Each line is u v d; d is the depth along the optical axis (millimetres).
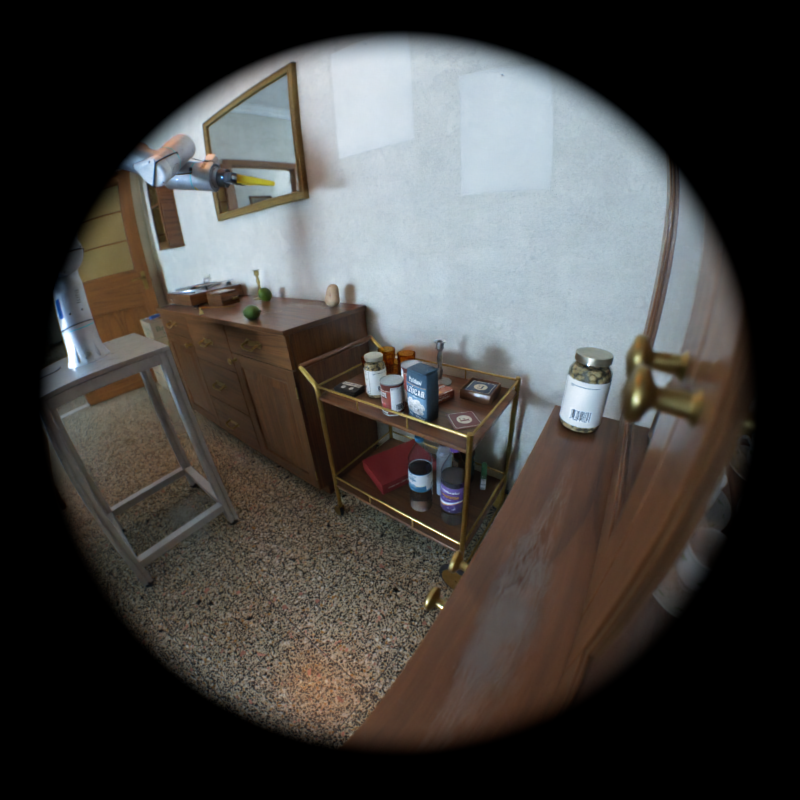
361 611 1025
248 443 1789
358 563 1196
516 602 314
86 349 913
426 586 1097
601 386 519
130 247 2483
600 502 424
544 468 498
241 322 1257
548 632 282
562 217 837
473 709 229
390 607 1034
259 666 859
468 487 855
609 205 754
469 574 349
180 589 1087
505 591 325
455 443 834
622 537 235
